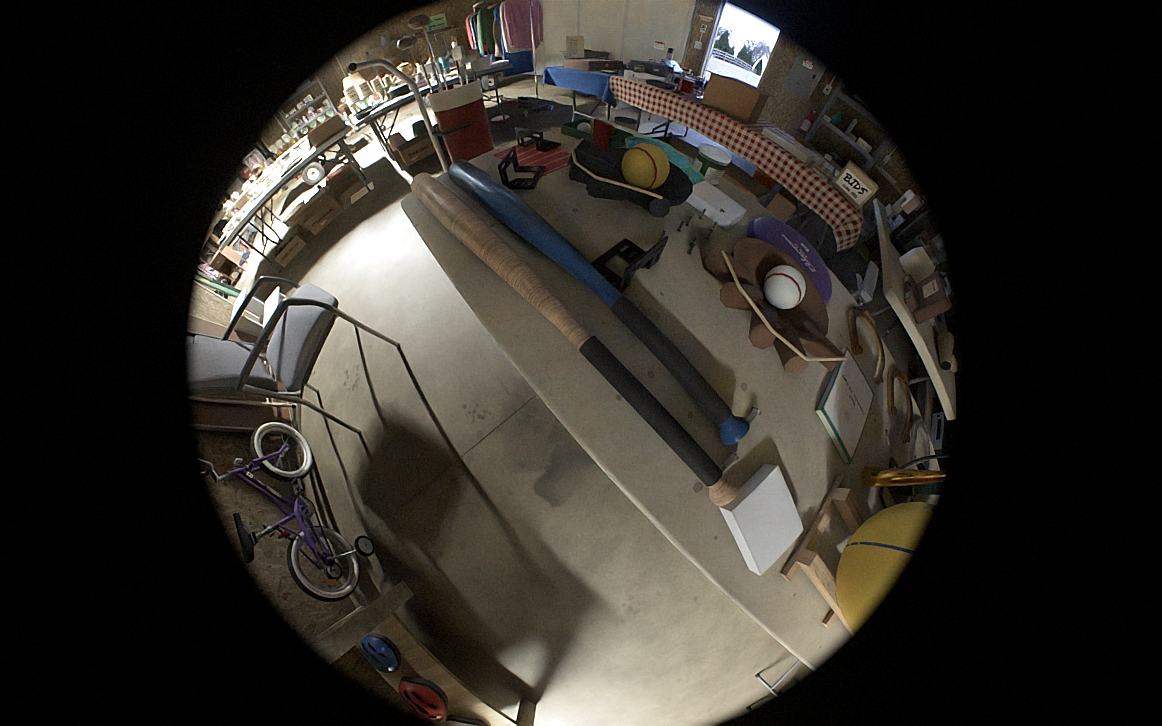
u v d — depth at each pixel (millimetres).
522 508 878
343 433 939
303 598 399
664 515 243
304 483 819
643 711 457
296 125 1741
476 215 329
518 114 2200
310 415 956
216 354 308
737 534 217
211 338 462
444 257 363
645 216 398
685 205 418
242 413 592
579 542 833
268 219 1982
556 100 2443
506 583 760
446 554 789
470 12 2031
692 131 2132
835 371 296
